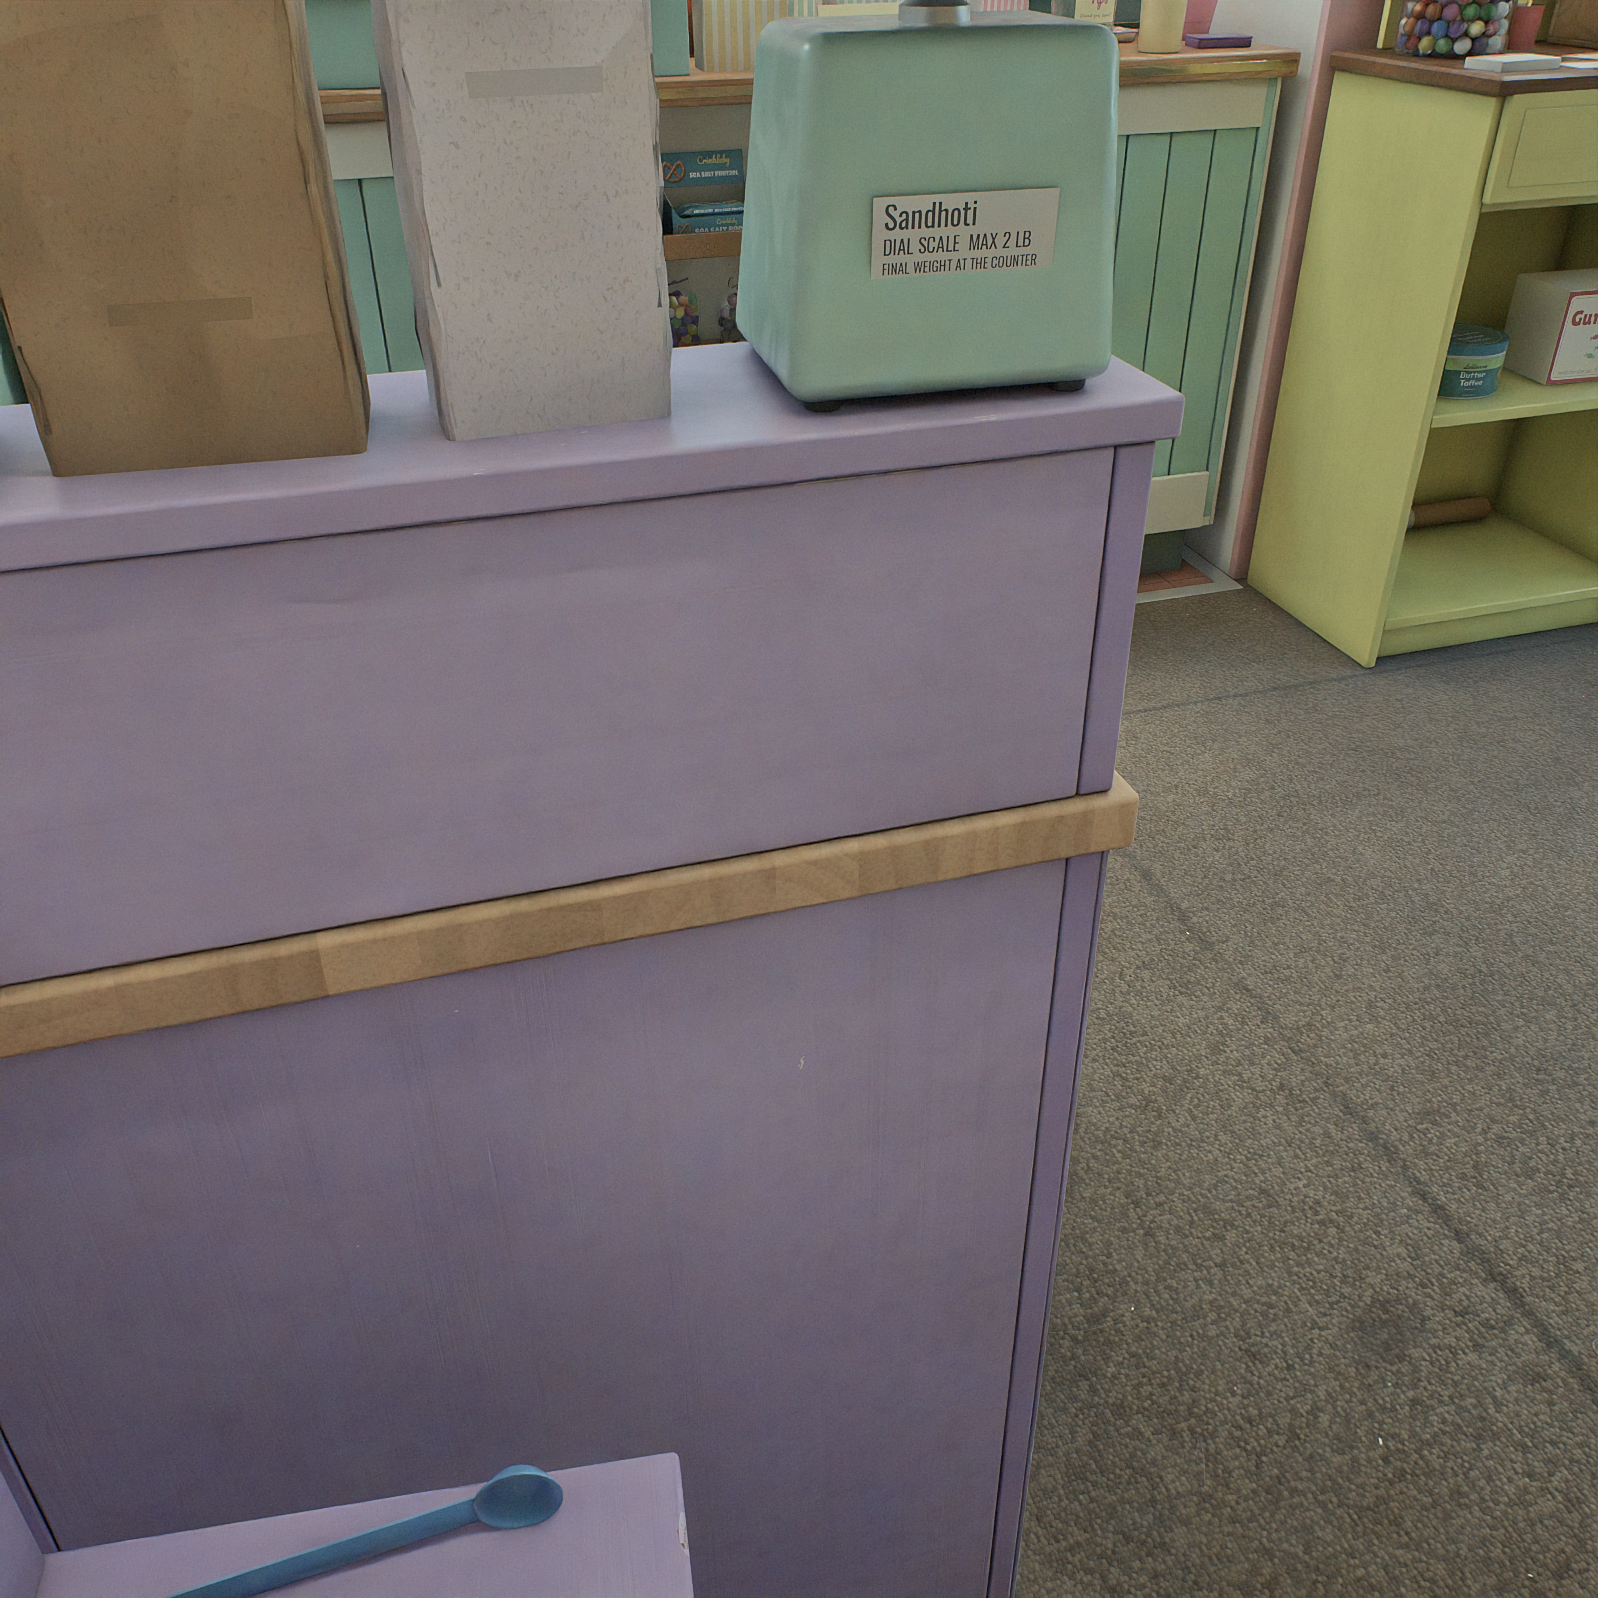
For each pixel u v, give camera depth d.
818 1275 0.782
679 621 0.554
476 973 0.614
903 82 0.494
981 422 0.544
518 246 0.496
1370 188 2.282
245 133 0.452
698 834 0.608
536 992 0.628
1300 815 2.098
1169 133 2.371
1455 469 2.785
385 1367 0.720
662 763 0.585
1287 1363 1.324
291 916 0.571
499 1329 0.730
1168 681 2.453
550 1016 0.637
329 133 2.013
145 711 0.512
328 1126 0.633
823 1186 0.746
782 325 0.540
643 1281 0.743
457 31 0.459
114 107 0.441
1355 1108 1.597
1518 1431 1.265
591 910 0.605
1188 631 2.616
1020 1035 0.731
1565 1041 1.687
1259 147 2.424
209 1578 0.560
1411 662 2.504
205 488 0.485
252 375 0.490
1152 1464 1.241
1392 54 2.243
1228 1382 1.308
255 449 0.505
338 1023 0.606
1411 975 1.790
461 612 0.527
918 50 0.491
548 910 0.598
